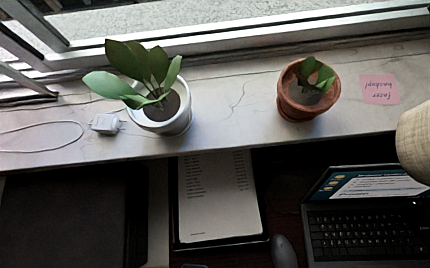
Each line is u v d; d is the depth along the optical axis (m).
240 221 0.552
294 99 0.389
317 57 0.494
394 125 0.429
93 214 0.576
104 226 0.564
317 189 0.464
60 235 0.564
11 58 0.560
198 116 0.467
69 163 0.453
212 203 0.571
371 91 0.456
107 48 0.306
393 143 0.615
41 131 0.482
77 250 0.550
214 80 0.493
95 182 0.604
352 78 0.470
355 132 0.430
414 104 0.441
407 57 0.477
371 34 0.487
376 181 0.428
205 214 0.564
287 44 0.494
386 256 0.511
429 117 0.276
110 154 0.453
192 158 0.615
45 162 0.457
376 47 0.491
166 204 0.731
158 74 0.345
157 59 0.329
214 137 0.448
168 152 0.445
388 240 0.520
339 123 0.439
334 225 0.540
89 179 0.608
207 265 0.548
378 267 0.505
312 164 0.612
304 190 0.591
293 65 0.391
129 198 0.609
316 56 0.495
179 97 0.395
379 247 0.517
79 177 0.612
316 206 0.558
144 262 0.647
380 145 0.593
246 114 0.460
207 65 0.508
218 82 0.491
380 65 0.475
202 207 0.570
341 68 0.480
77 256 0.545
